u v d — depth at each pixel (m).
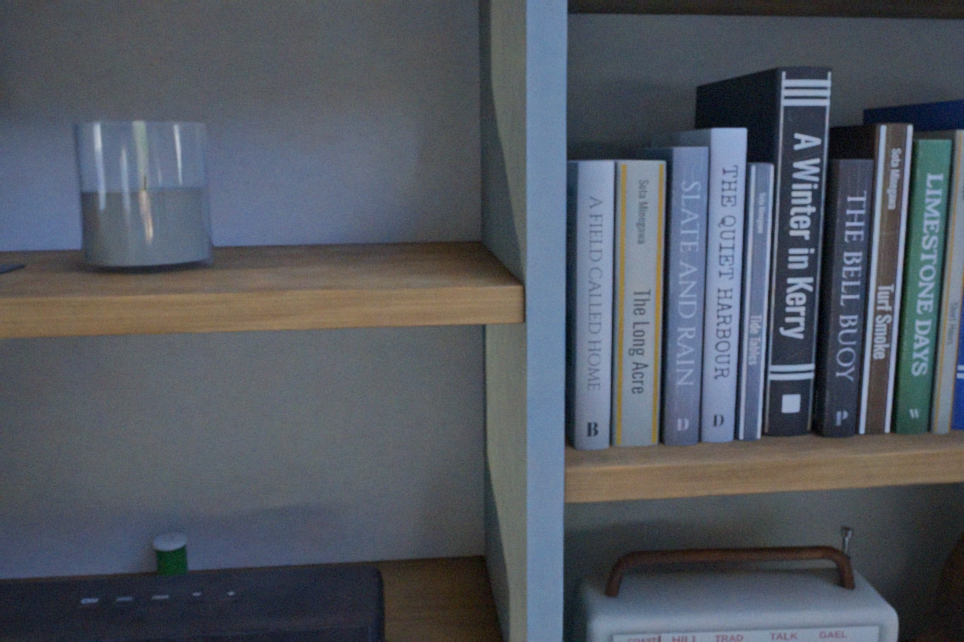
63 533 0.755
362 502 0.778
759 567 0.832
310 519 0.776
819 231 0.542
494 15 0.601
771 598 0.663
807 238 0.539
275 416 0.756
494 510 0.697
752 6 0.685
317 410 0.759
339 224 0.732
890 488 0.831
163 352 0.736
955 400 0.569
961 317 0.559
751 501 0.818
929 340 0.553
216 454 0.757
